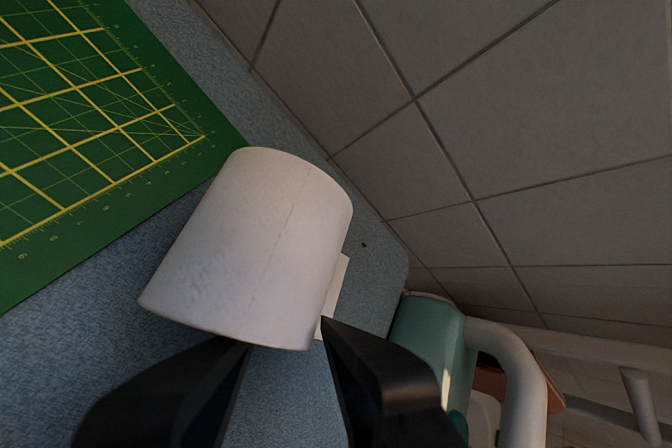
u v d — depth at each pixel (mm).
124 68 140
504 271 366
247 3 227
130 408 51
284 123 210
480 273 399
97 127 129
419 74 208
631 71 152
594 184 214
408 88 221
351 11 195
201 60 171
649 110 162
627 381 273
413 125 247
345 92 253
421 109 231
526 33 160
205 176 160
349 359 87
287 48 244
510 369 210
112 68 136
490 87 192
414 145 265
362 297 242
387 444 59
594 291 314
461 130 229
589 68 160
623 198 212
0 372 101
